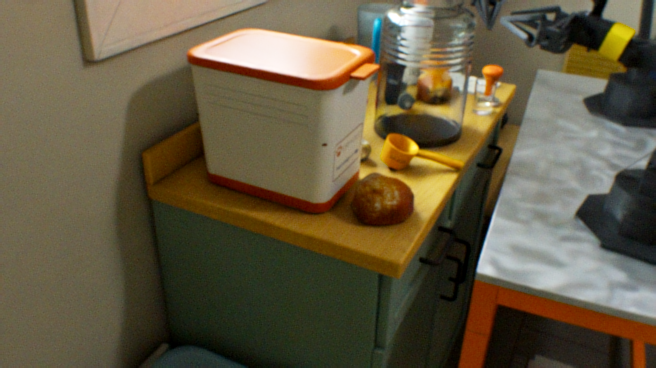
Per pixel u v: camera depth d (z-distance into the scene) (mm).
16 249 801
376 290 863
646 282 850
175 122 1047
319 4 1439
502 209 1022
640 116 1378
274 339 1023
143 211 1027
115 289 1011
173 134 1050
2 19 697
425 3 1025
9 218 779
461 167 1046
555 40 877
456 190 1156
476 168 1370
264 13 1224
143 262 1062
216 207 934
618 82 1383
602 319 819
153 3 909
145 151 963
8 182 764
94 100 866
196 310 1093
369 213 876
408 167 1062
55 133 816
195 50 890
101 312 992
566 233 961
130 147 959
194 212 965
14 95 741
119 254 998
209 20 1034
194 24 999
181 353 1068
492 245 926
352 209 907
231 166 948
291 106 832
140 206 1017
